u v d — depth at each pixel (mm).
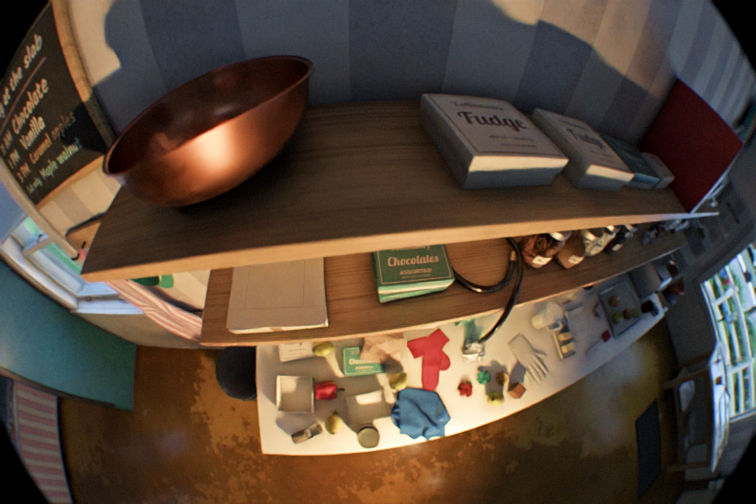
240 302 465
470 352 889
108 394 921
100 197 320
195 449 1141
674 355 1460
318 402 775
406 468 1258
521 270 531
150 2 99
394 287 468
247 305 463
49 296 565
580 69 277
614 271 584
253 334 467
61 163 181
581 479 1002
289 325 448
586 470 1041
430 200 222
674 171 315
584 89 314
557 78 305
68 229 330
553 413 1410
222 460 1146
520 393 751
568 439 1257
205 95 236
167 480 888
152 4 103
